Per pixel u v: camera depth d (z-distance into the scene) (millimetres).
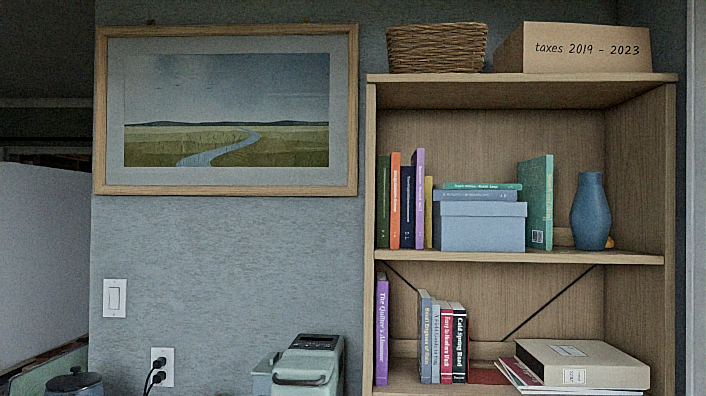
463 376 1124
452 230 1076
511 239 1073
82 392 1084
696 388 965
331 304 1368
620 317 1211
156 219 1402
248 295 1382
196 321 1390
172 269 1397
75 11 2670
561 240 1297
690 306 979
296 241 1376
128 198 1408
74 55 3447
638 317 1129
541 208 1156
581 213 1134
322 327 1368
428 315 1120
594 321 1300
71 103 4834
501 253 1051
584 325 1301
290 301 1375
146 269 1402
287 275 1377
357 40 1350
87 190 2470
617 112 1239
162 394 1393
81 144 4845
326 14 1381
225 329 1385
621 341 1205
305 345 1134
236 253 1386
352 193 1342
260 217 1384
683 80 1037
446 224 1077
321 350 1106
